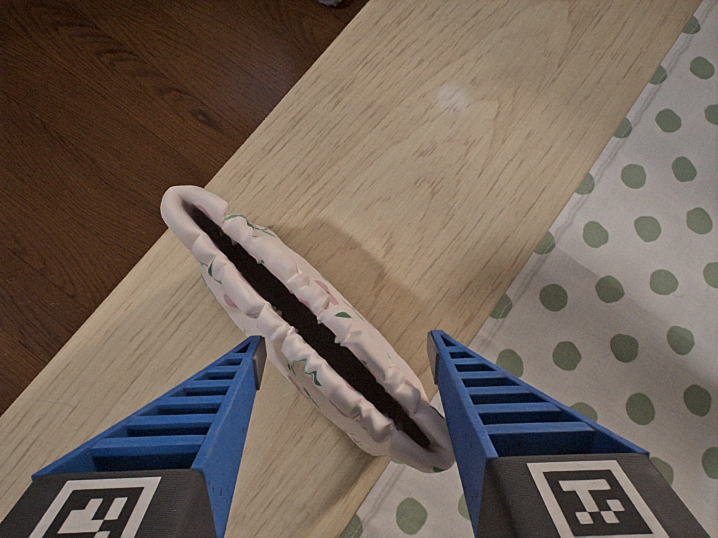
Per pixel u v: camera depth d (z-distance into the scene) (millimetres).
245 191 252
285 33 1111
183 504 85
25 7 1082
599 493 85
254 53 1095
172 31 1093
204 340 235
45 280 958
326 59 272
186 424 108
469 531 223
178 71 1073
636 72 283
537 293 250
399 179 259
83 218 989
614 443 98
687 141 274
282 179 255
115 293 237
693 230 263
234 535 217
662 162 270
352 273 246
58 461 95
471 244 254
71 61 1061
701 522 231
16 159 1006
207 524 94
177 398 117
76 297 955
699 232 263
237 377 127
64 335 938
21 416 222
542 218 260
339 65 271
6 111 1027
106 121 1037
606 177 266
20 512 83
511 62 279
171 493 86
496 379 125
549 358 243
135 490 87
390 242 251
